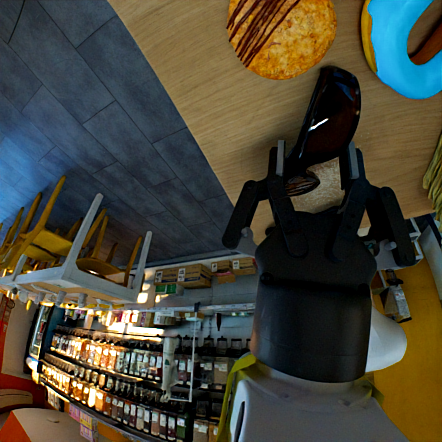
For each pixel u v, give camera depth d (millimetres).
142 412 1608
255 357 104
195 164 1235
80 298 1338
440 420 929
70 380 2150
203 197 1512
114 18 568
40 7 449
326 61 117
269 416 60
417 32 79
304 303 92
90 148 1118
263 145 184
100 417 1793
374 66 99
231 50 117
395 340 288
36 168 1234
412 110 134
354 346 82
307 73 127
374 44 83
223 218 1754
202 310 2025
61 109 888
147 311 2307
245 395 77
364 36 88
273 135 174
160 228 1929
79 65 714
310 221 129
